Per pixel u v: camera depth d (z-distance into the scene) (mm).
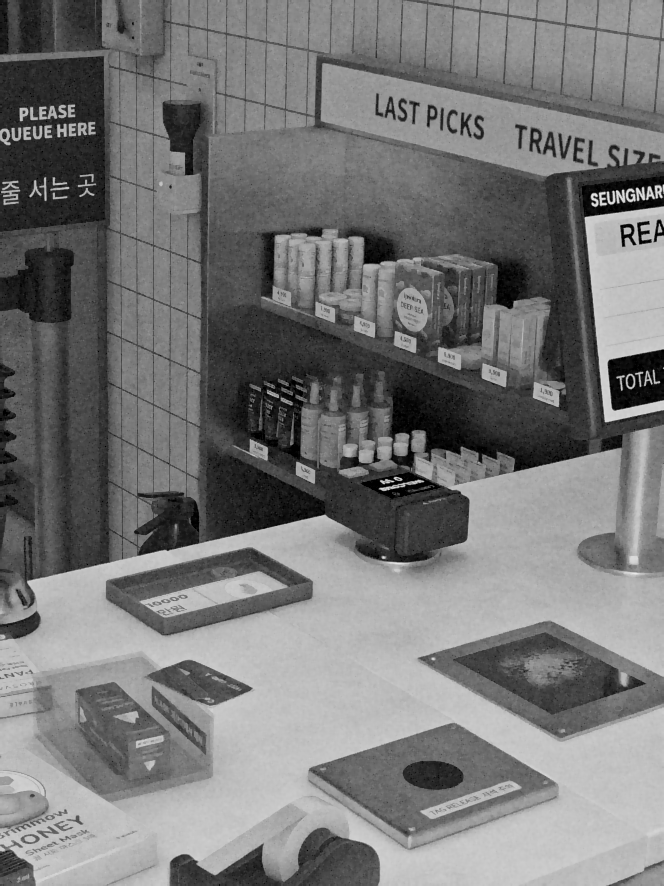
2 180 3014
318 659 1756
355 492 1984
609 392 1786
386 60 3025
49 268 3071
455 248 2943
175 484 3779
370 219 3102
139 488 3898
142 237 3726
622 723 1652
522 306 2695
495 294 2835
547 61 2743
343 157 3126
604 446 2376
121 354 3867
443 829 1457
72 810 1432
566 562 1998
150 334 3762
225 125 3431
